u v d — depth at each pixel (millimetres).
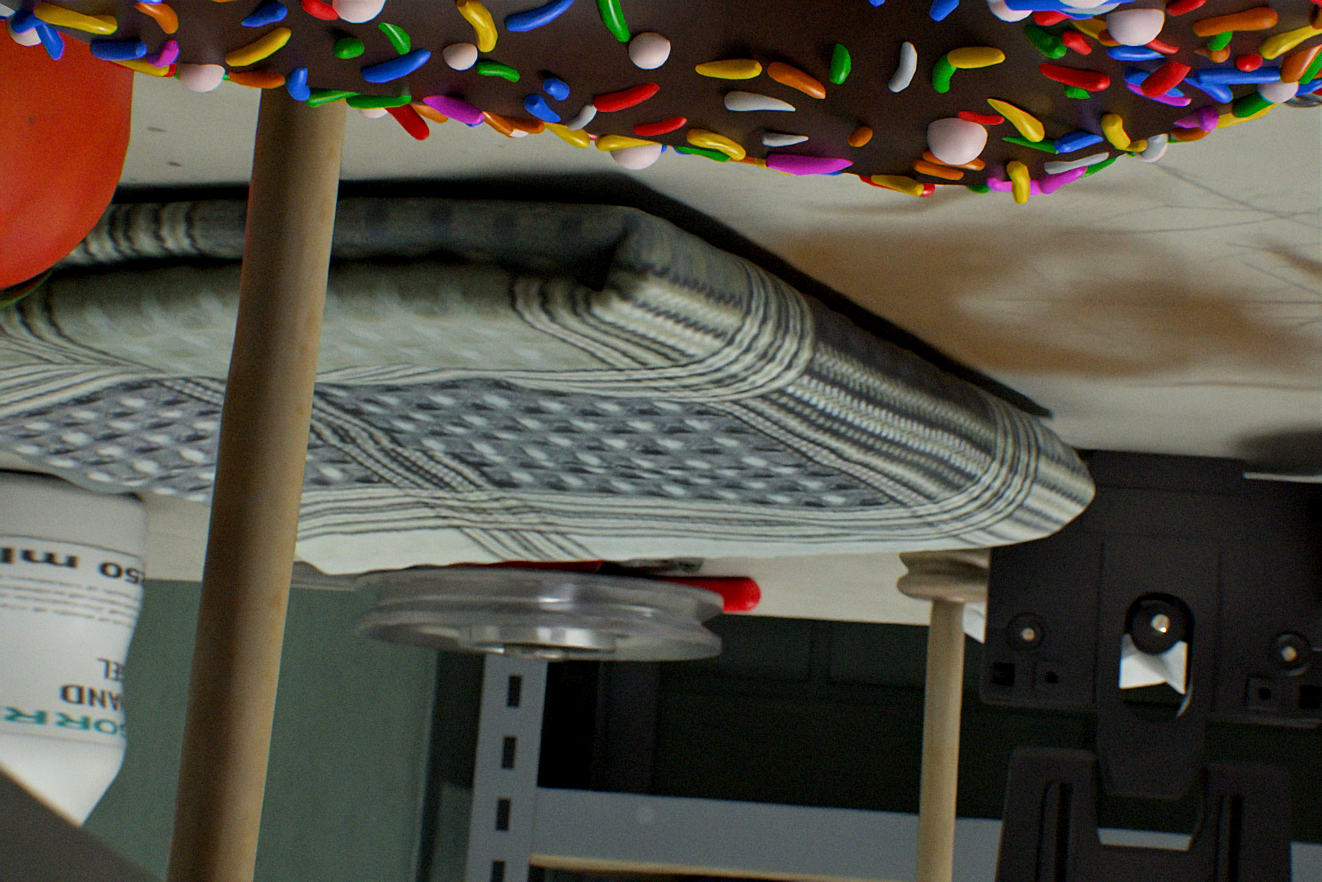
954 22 197
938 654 614
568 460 508
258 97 389
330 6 196
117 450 537
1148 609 590
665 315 416
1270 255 429
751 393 448
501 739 1951
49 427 523
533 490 549
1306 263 429
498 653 839
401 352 447
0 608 726
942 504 517
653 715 2342
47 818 58
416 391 482
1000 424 516
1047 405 550
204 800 240
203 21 193
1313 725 590
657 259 409
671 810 1929
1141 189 399
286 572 245
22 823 56
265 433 245
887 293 468
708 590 781
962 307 474
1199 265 438
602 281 416
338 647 1764
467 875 1940
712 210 428
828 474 499
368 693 1832
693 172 408
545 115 213
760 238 442
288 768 1683
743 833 1920
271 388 245
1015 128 204
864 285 464
